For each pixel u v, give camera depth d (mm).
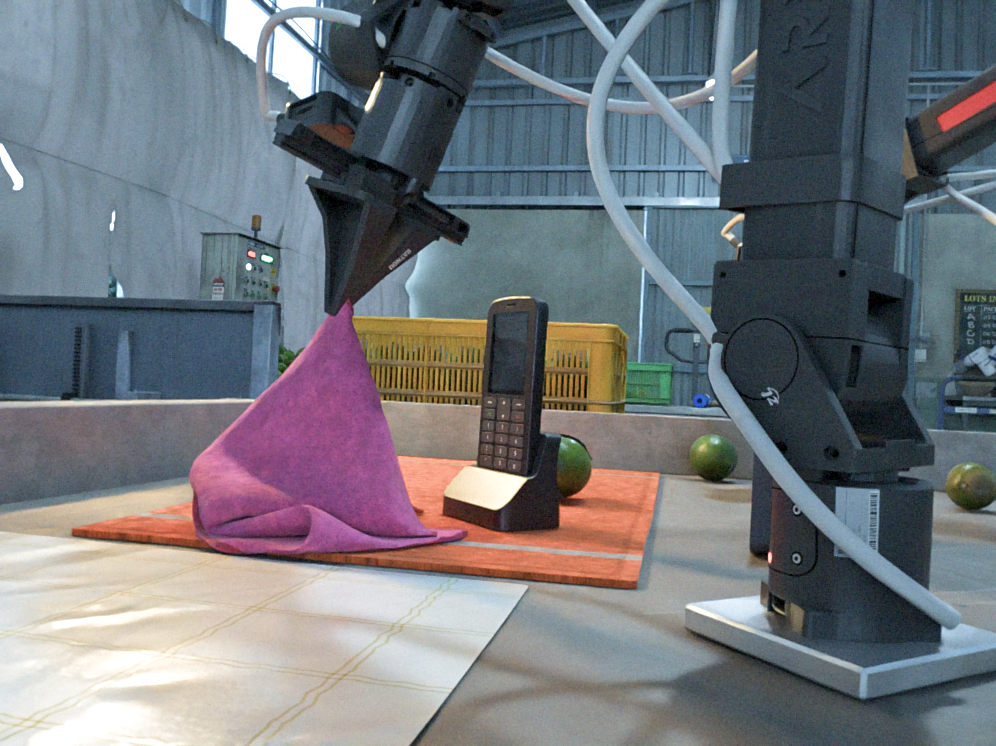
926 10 8000
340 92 7503
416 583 419
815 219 330
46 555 434
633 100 8625
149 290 4559
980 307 7838
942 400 4769
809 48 334
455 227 600
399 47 524
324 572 432
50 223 3782
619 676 300
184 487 720
